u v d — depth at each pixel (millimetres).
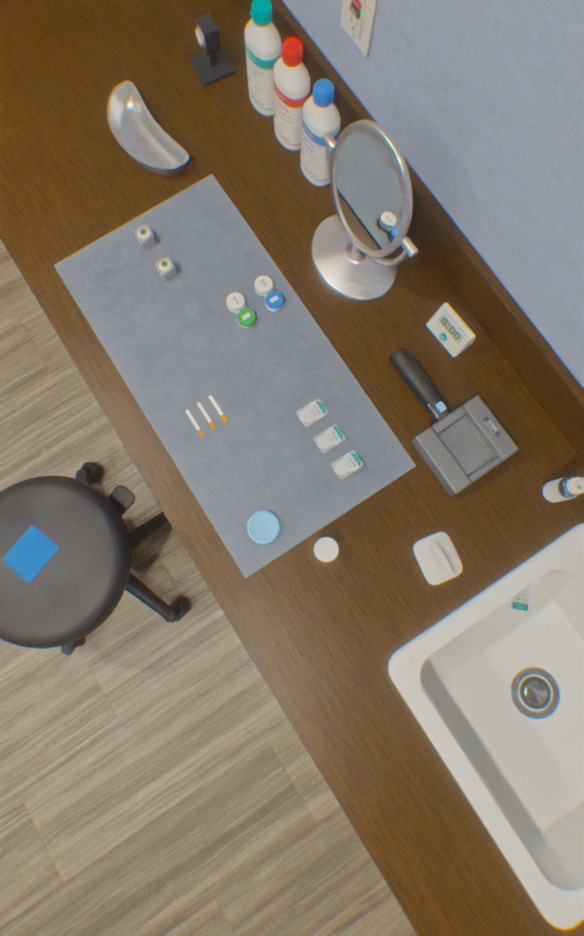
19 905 1513
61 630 1161
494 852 827
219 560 908
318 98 857
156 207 1021
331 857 1526
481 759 969
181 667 1620
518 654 1000
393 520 917
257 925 1498
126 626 1642
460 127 776
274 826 1541
